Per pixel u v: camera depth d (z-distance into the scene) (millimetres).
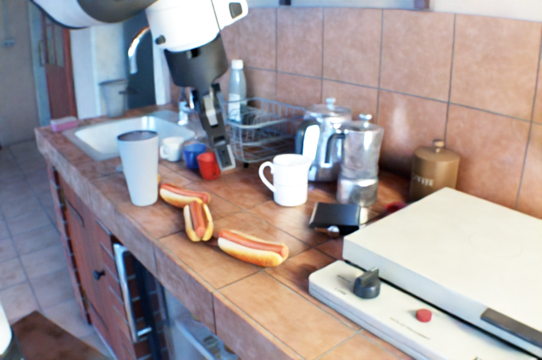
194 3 468
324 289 606
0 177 3640
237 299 626
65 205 1603
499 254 604
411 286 582
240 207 920
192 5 468
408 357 509
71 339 680
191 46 503
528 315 468
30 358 624
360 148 873
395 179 1070
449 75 927
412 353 505
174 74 525
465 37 872
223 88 1614
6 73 4389
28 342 659
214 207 918
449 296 536
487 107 876
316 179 1047
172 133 1593
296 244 777
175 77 527
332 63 1184
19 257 2375
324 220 815
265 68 1404
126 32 3155
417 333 510
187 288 711
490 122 879
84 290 1752
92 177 1080
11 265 2287
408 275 582
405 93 1033
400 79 1031
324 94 1236
